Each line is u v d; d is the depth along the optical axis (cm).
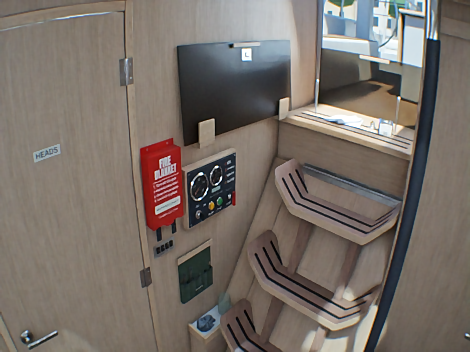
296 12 160.8
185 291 142.6
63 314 98.5
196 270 147.7
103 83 93.6
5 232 78.0
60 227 92.7
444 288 105.5
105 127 97.9
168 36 107.8
